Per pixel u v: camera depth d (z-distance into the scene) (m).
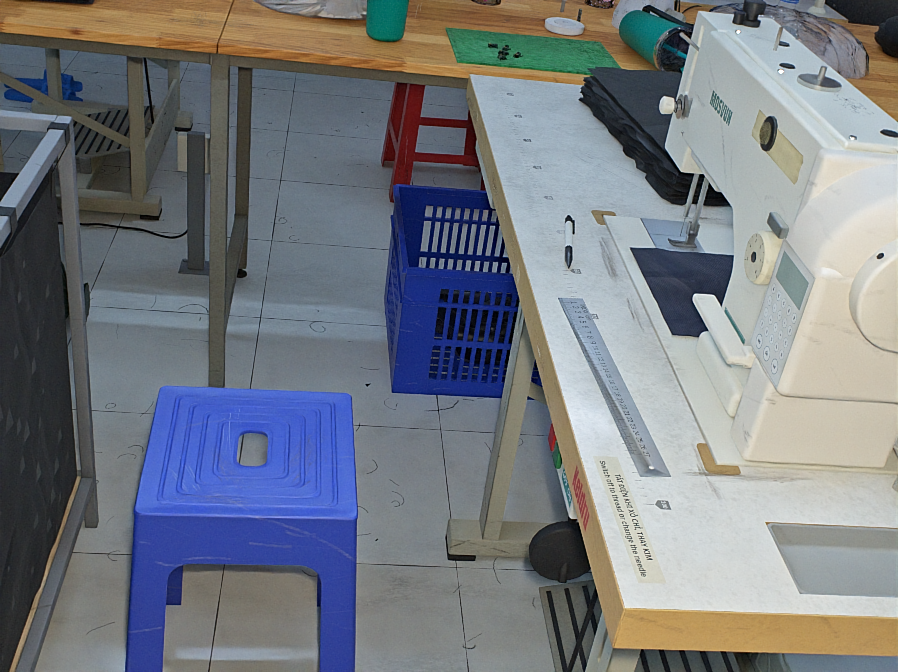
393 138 3.155
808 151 0.870
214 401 1.422
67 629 1.627
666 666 1.577
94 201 2.784
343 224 2.946
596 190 1.405
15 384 1.345
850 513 0.879
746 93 1.007
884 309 0.781
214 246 1.973
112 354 2.269
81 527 1.817
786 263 0.851
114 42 1.724
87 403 1.679
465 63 1.812
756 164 0.973
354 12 1.913
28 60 3.750
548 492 2.055
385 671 1.634
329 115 3.658
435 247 2.895
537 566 1.250
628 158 1.521
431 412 2.234
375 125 3.631
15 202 1.211
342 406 1.448
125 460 1.980
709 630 0.771
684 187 1.388
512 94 1.703
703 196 1.251
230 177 3.119
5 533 1.342
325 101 3.772
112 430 2.051
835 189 0.820
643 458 0.907
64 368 1.607
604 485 0.870
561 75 1.824
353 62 1.771
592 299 1.143
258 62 1.795
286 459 1.335
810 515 0.870
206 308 2.477
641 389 1.002
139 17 1.805
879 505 0.894
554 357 1.031
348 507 1.272
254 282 2.608
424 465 2.079
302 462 1.334
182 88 3.703
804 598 0.785
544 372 1.054
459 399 2.288
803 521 0.863
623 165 1.495
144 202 2.797
